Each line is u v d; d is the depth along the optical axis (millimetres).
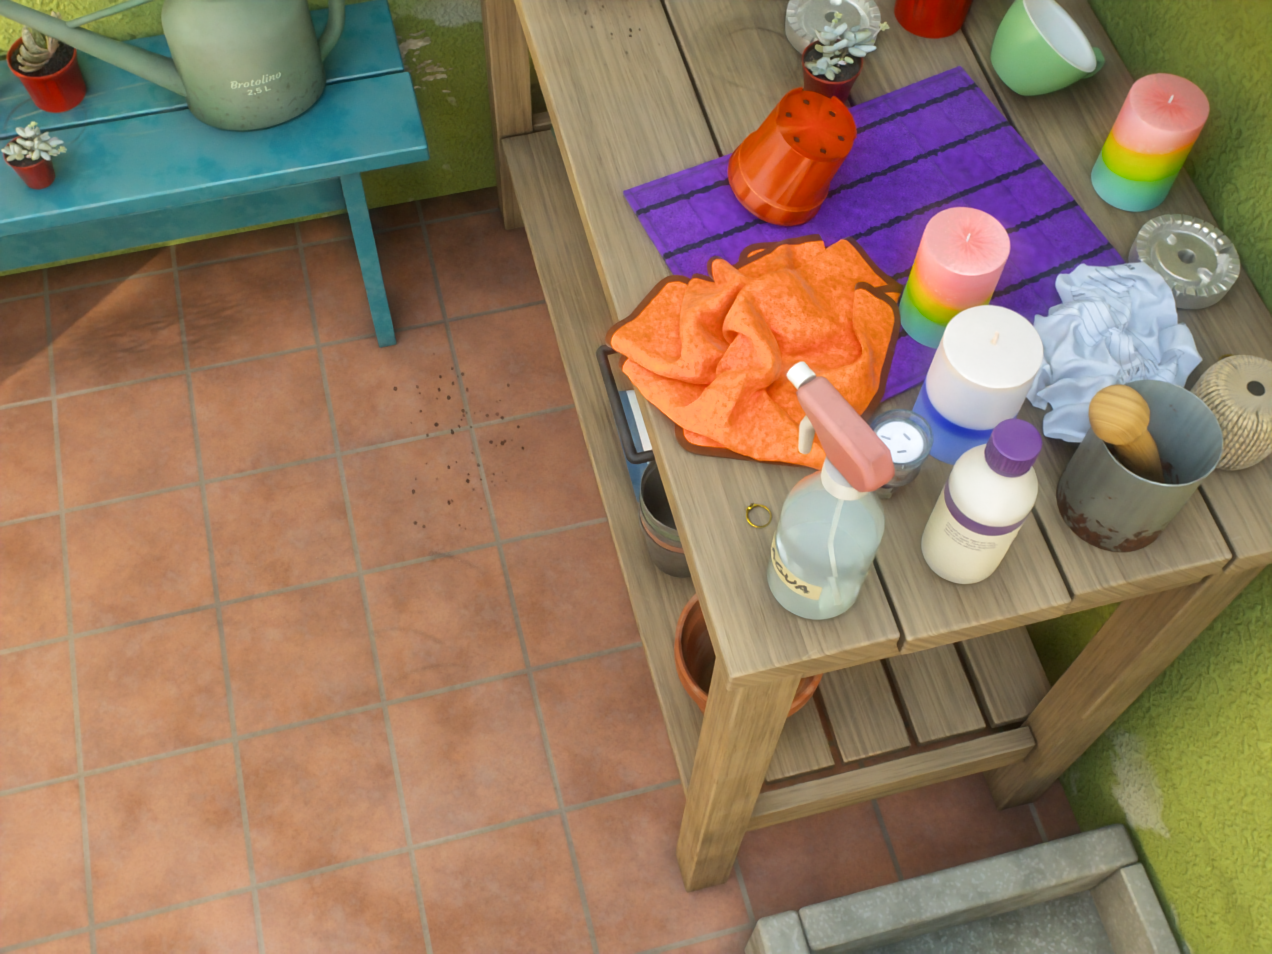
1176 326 1139
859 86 1296
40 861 1777
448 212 2305
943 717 1670
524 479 2064
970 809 1840
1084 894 1735
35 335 2167
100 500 2030
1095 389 1099
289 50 1726
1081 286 1182
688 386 1118
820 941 1589
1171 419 1040
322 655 1922
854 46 1243
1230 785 1435
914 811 1837
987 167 1245
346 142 1797
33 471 2051
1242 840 1435
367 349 2169
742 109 1279
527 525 2027
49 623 1935
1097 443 999
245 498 2037
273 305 2206
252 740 1861
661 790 1842
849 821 1828
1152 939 1599
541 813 1823
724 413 1079
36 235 1934
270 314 2197
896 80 1301
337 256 2256
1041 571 1057
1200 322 1174
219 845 1793
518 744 1868
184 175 1764
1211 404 1058
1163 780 1575
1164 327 1159
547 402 2130
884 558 1060
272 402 2118
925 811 1837
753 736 1259
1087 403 1094
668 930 1755
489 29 1913
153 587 1965
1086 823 1807
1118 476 989
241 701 1887
